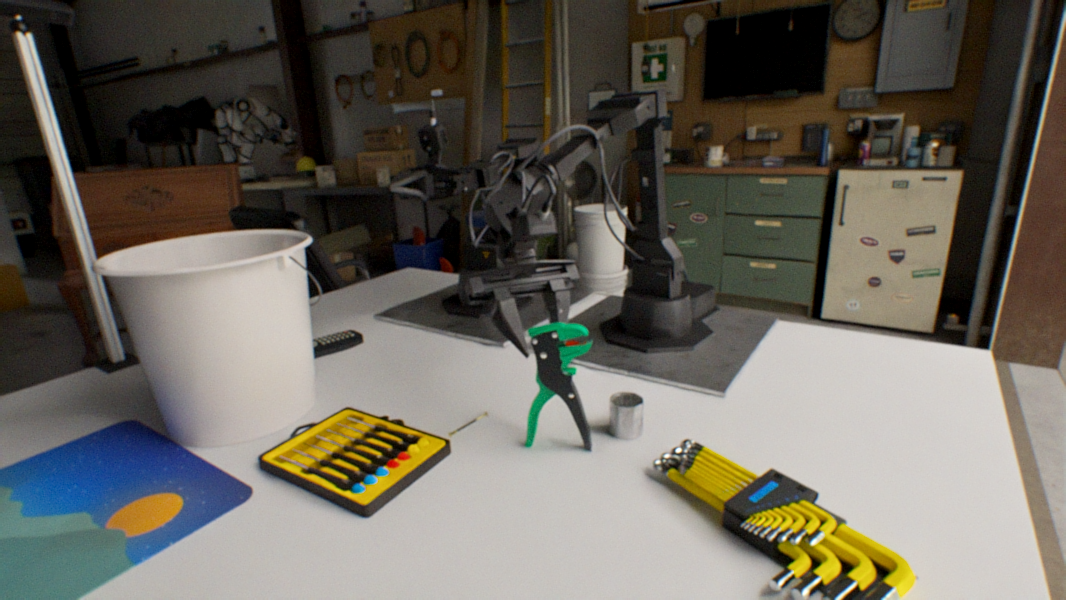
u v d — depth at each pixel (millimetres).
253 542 596
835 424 760
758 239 3411
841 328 3221
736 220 3454
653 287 1048
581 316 1203
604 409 831
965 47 3024
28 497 688
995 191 2593
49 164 8273
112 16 8449
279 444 748
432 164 1074
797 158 3671
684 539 568
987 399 804
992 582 499
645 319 1025
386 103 5373
